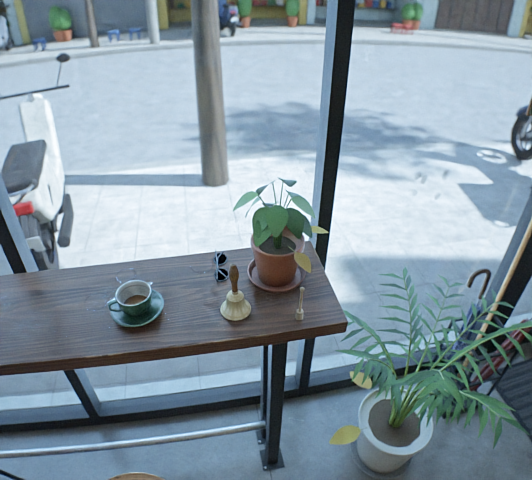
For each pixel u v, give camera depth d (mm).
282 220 960
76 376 1585
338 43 1007
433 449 1744
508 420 928
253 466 1701
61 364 932
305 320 1043
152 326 1019
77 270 1187
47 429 1791
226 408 1934
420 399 1267
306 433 1833
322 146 1211
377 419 1599
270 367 1263
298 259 1015
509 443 1737
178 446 1770
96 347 958
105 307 1068
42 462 1657
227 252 1267
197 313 1059
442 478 1628
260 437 1811
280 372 1273
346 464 1705
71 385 1615
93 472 1642
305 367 1844
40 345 953
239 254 1259
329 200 1304
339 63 1040
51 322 1017
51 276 1163
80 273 1177
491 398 1136
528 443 1727
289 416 1907
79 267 1199
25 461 1651
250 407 1946
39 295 1096
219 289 1133
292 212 985
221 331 1011
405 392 1685
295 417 1902
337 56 1028
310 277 1176
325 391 2018
